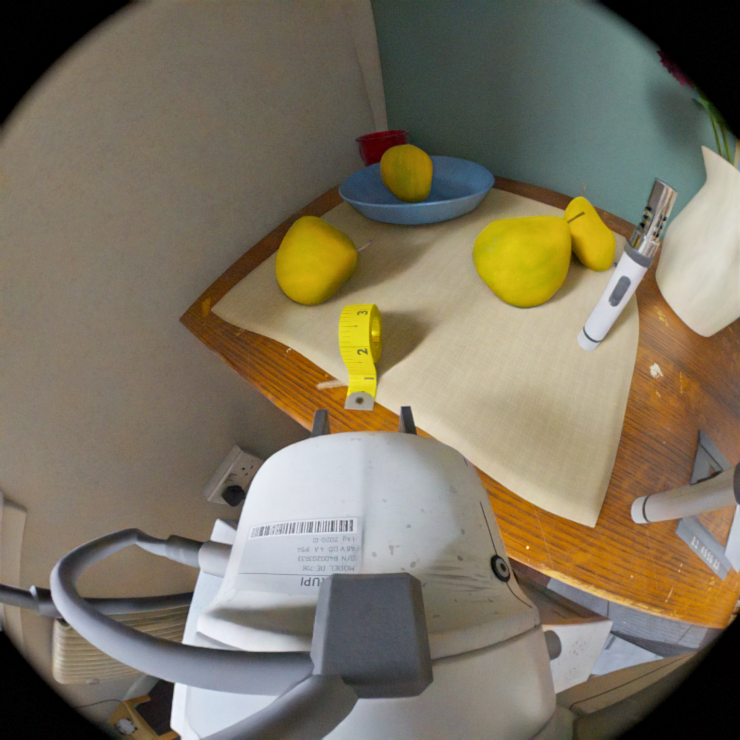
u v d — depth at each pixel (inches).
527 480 4.91
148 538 2.24
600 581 3.15
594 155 7.34
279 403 7.46
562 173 9.57
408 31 6.42
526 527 4.45
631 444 4.42
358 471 2.23
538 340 6.51
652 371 5.00
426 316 7.77
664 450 3.91
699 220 2.61
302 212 14.11
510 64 5.87
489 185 8.35
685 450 3.56
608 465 4.40
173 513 16.84
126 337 10.28
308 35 6.88
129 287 9.41
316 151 14.05
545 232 5.31
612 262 7.26
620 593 2.72
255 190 12.59
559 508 4.37
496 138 10.48
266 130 10.57
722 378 3.55
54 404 7.23
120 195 6.72
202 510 19.77
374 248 10.17
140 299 10.21
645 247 2.80
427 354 7.09
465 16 4.03
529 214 9.66
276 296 9.95
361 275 9.41
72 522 8.47
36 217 3.46
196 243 11.51
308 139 13.00
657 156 4.27
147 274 9.98
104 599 5.51
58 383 7.29
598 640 2.89
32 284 4.63
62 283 6.12
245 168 11.24
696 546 2.00
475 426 5.83
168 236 9.98
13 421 4.81
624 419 4.78
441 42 6.46
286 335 8.67
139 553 14.14
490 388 6.20
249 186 12.14
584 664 2.56
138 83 3.43
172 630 14.74
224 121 8.43
